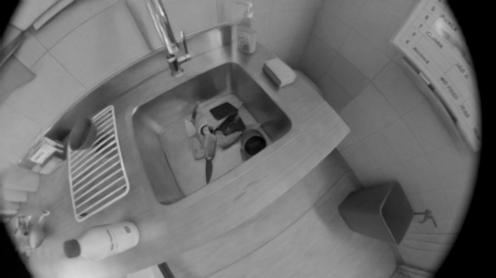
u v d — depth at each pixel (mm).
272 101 447
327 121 401
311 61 983
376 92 624
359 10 460
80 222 258
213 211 303
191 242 269
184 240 270
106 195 306
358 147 926
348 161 1086
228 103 639
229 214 299
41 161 288
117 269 214
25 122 225
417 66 330
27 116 224
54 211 255
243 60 524
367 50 555
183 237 273
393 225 581
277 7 545
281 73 443
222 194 320
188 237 274
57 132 352
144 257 242
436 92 285
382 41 449
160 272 702
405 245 528
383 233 532
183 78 486
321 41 802
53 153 308
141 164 350
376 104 656
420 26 232
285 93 449
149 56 431
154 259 243
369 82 641
